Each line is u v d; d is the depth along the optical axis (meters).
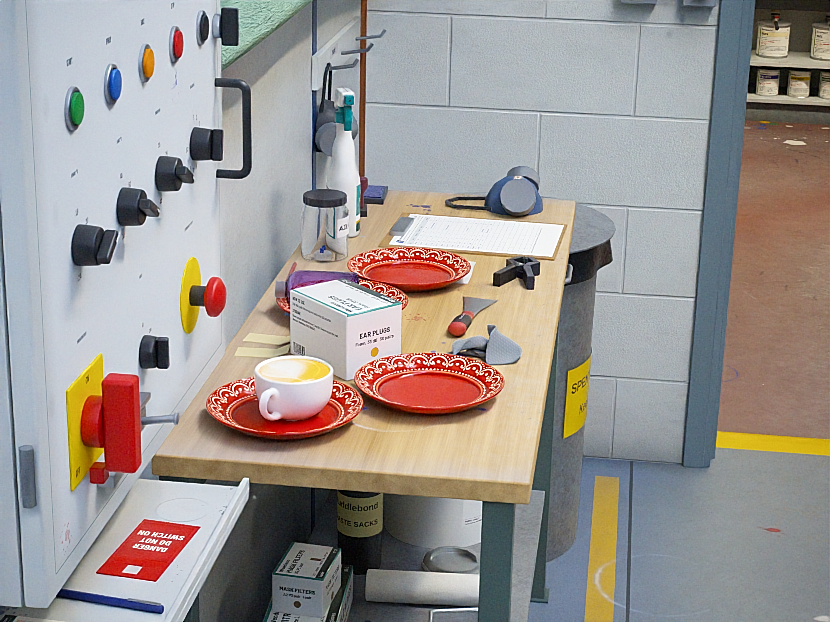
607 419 4.264
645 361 4.200
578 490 3.809
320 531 3.294
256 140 2.952
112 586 1.728
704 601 3.596
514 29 3.976
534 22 3.964
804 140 7.842
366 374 2.346
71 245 1.338
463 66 4.021
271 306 2.678
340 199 2.884
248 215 2.928
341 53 3.664
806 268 5.914
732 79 3.931
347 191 3.016
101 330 1.431
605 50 3.963
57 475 1.341
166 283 1.629
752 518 3.988
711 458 4.315
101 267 1.420
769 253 6.078
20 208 1.231
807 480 4.202
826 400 4.721
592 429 4.278
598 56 3.970
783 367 4.964
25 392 1.279
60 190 1.303
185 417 2.236
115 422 1.388
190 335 1.735
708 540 3.872
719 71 3.929
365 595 3.009
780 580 3.695
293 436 2.135
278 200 3.176
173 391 1.681
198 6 1.681
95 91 1.373
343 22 3.762
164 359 1.558
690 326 4.155
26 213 1.234
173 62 1.602
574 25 3.954
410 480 2.083
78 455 1.383
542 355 2.494
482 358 2.473
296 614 2.840
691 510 4.022
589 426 4.277
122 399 1.380
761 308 5.480
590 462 4.276
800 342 5.176
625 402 4.243
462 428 2.223
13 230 1.237
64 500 1.362
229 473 2.113
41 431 1.297
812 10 8.121
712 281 4.095
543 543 3.537
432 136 4.086
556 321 2.646
